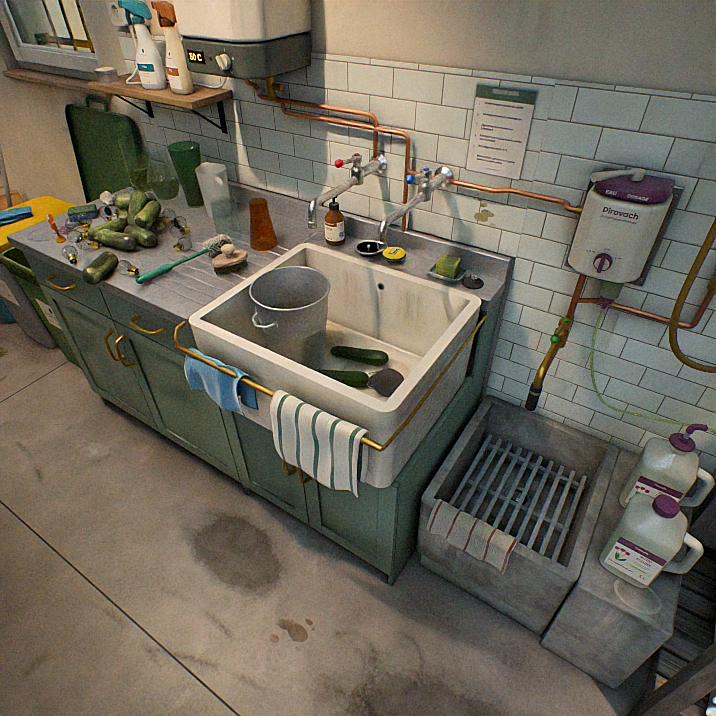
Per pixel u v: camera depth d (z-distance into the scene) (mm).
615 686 1430
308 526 1864
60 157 2554
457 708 1421
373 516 1461
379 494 1354
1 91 2517
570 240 1323
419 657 1522
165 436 2210
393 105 1388
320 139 1588
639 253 1135
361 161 1406
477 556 1421
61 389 2451
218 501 1952
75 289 1738
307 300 1558
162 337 1564
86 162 2362
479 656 1521
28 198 3029
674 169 1106
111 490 1999
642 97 1066
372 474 1252
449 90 1281
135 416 2151
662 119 1068
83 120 2232
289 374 1199
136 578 1723
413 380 1151
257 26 1258
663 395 1421
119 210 1776
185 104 1578
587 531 1378
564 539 1638
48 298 1938
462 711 1415
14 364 2601
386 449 1170
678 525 1150
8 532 1864
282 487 1714
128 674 1499
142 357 1764
